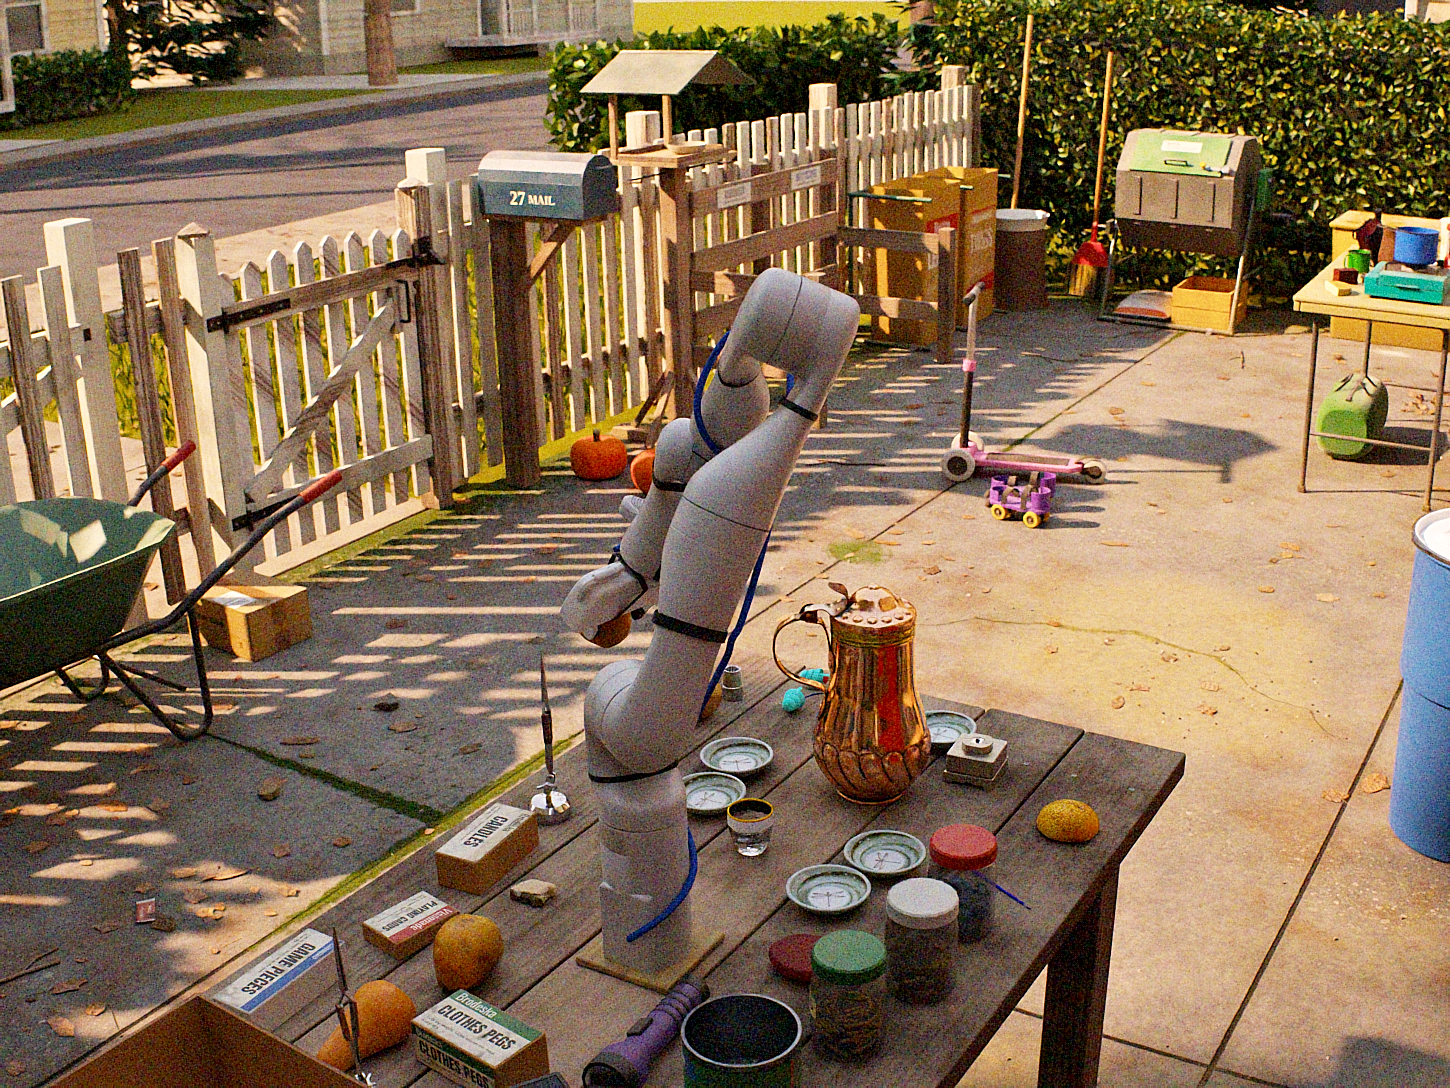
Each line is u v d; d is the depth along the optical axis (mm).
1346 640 4335
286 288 4743
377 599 4756
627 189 6184
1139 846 3368
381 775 3727
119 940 3067
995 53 8754
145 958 3011
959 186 7590
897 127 8050
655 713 1546
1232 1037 2741
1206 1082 2629
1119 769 2070
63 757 3806
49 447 6369
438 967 1622
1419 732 3201
